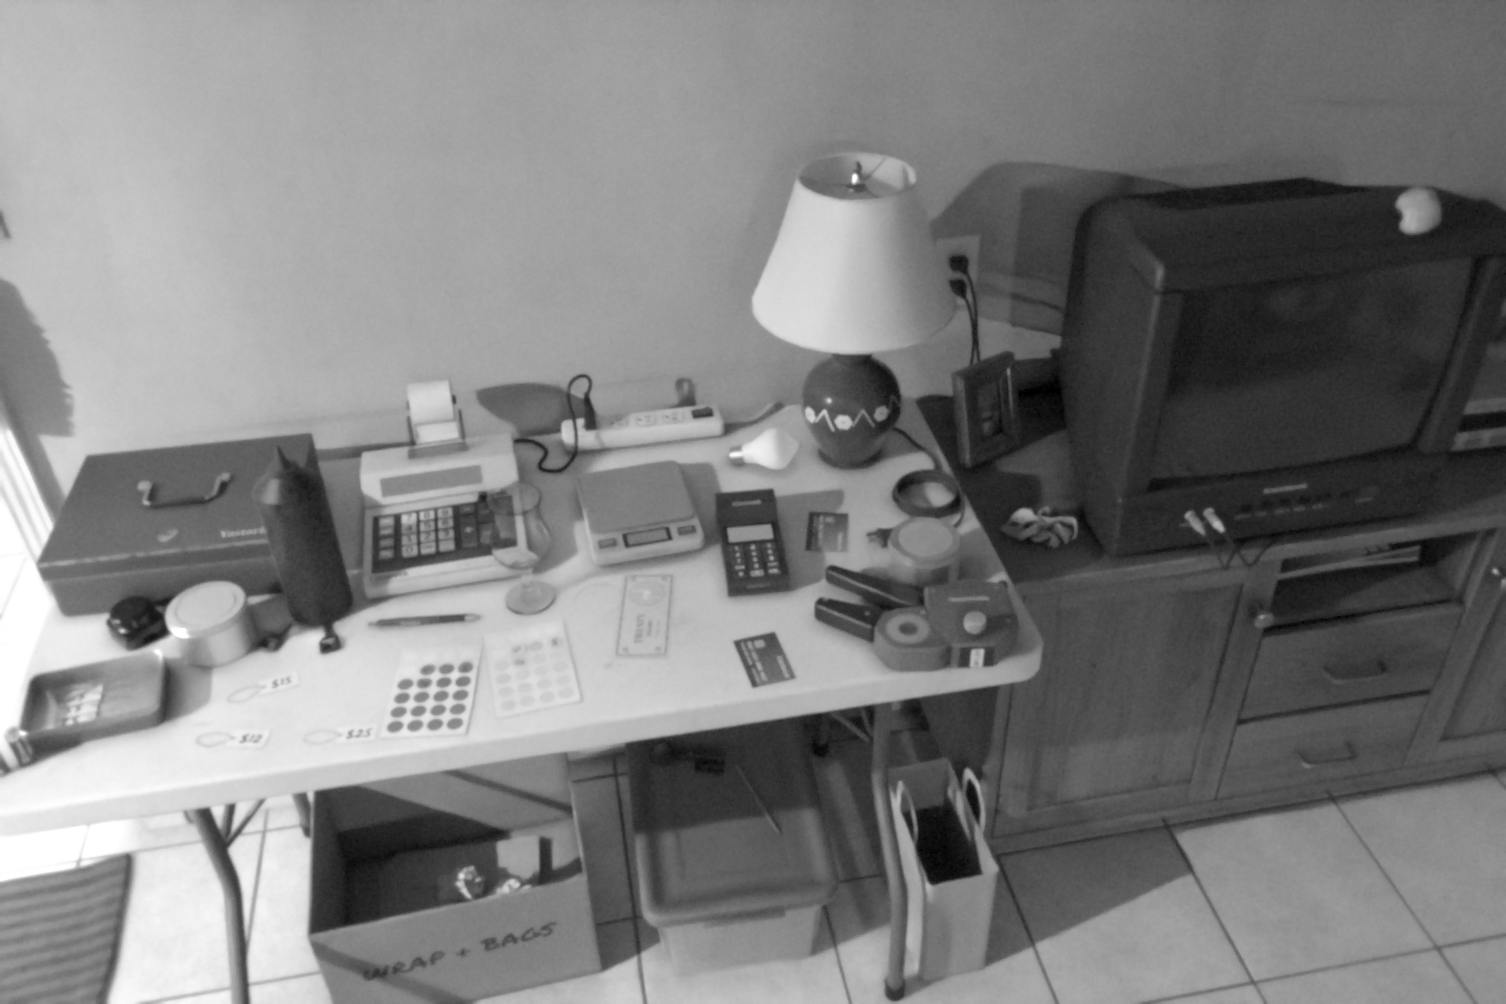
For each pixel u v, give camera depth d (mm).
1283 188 1729
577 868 2209
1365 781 2157
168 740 1467
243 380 1849
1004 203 1910
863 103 1779
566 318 1887
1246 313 1548
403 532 1701
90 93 1587
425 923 1880
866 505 1792
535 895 1903
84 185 1650
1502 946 2058
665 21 1665
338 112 1655
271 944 2108
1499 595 1940
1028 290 2007
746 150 1787
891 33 1729
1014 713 1892
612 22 1653
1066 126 1856
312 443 1801
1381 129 1956
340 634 1603
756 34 1696
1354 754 2065
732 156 1788
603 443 1903
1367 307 1574
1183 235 1541
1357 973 2025
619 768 2392
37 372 1785
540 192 1767
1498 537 1863
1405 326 1602
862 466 1861
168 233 1706
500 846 2226
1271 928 2093
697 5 1660
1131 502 1679
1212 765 2055
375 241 1765
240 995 1752
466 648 1577
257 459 1754
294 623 1622
